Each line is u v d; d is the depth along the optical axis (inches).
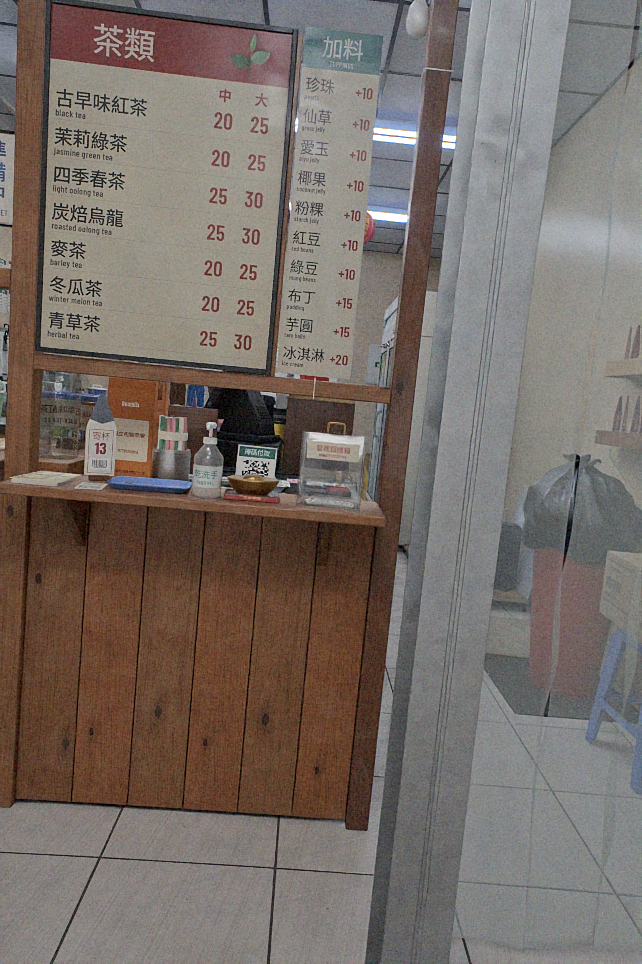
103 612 66.19
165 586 66.07
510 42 32.79
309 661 67.39
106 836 64.68
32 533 65.07
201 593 66.25
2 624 65.32
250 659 67.72
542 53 32.90
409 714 36.69
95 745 67.77
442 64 60.47
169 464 67.63
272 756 68.45
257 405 103.63
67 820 66.49
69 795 68.30
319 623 66.96
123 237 61.15
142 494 58.21
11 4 132.27
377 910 43.65
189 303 61.99
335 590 66.61
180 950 52.66
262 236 61.48
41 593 65.79
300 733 68.27
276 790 68.89
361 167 61.03
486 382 34.68
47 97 59.47
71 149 60.16
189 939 53.74
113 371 62.79
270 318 62.21
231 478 60.21
